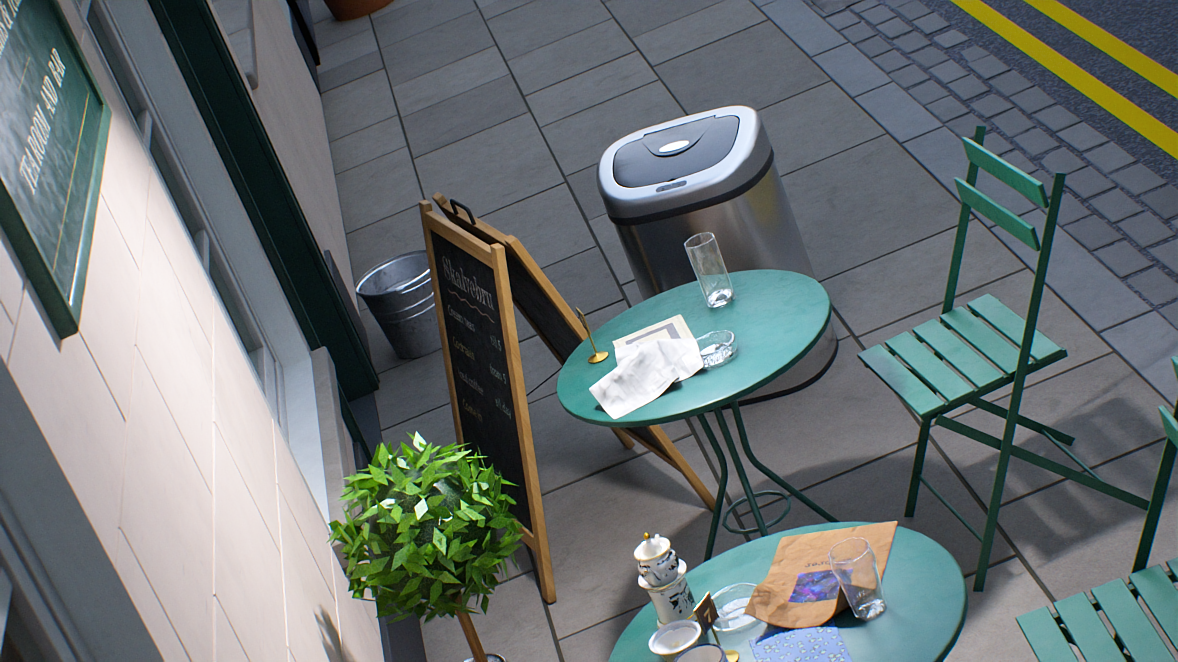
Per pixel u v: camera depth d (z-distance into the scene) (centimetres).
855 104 739.9
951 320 473.7
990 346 456.9
